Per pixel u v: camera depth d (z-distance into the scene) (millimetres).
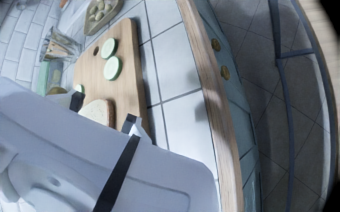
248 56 981
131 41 265
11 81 98
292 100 785
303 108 735
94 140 99
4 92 85
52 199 59
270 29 883
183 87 218
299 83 760
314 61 689
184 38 224
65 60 400
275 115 848
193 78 210
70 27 536
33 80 543
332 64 125
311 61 703
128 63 261
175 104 222
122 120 253
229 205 160
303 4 146
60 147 82
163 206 83
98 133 106
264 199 801
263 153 865
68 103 142
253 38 961
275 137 832
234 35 1048
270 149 841
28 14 535
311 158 660
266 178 824
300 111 747
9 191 60
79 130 100
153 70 252
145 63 263
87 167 83
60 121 97
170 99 228
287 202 612
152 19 268
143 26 279
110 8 334
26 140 73
